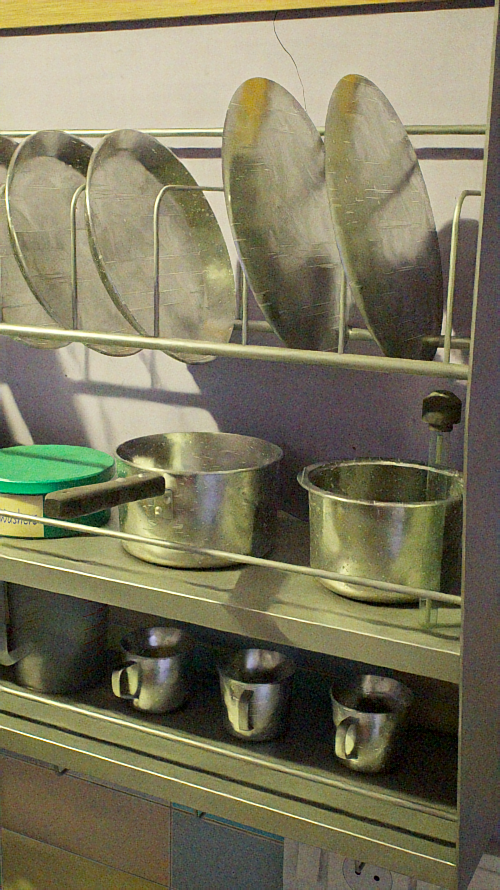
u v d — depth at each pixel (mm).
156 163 839
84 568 832
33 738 916
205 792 841
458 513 765
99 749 904
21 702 985
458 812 718
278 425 970
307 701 999
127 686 972
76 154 860
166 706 963
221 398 992
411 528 743
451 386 887
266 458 912
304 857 1007
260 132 706
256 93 718
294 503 979
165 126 960
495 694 782
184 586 798
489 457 661
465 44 825
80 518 910
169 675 954
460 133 816
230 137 674
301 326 722
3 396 1114
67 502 655
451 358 882
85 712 883
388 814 818
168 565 833
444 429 689
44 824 1204
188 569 834
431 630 726
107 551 873
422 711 952
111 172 793
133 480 751
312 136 789
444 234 864
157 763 884
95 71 982
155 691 956
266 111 721
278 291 697
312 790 849
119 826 1151
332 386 937
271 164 711
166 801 1115
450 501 739
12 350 1095
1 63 1027
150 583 803
